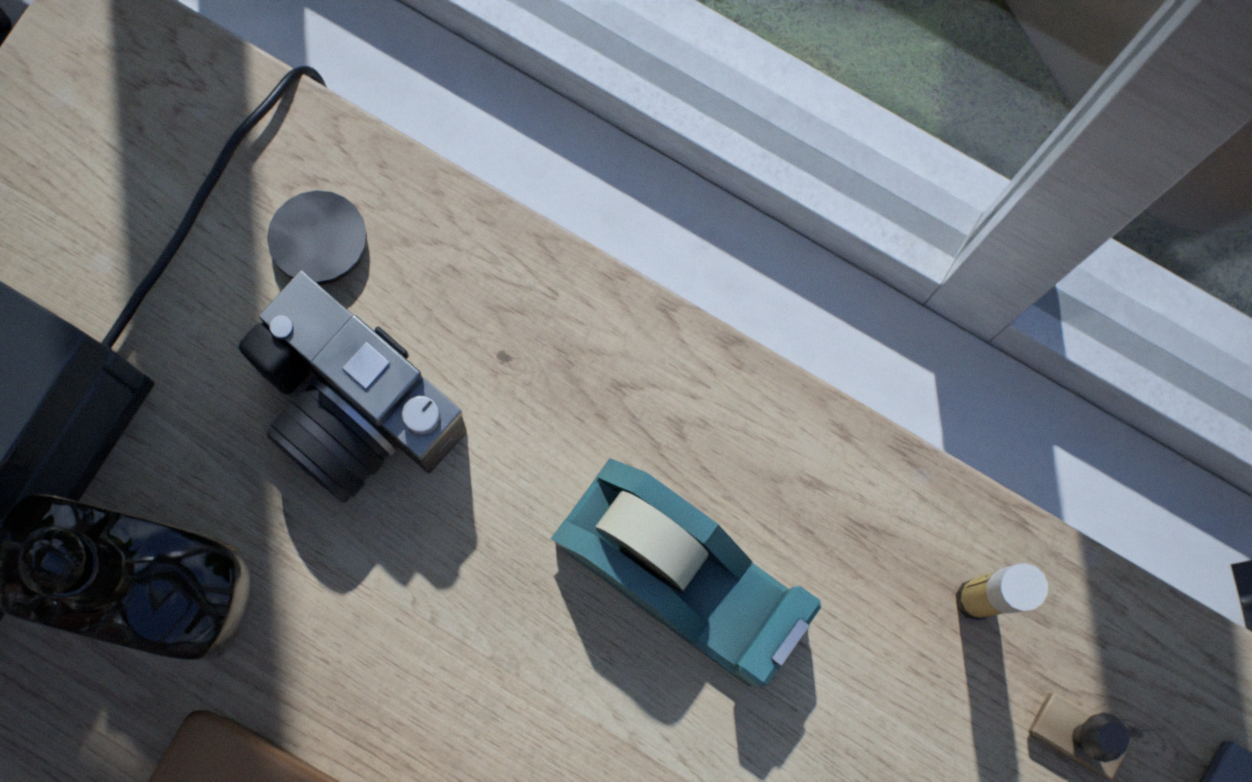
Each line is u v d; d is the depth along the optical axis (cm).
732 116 120.9
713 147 120.5
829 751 91.9
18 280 95.8
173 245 94.6
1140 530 122.0
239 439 94.4
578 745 91.9
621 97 121.1
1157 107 80.4
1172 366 124.3
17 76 97.6
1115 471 122.7
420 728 92.0
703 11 128.4
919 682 92.5
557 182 125.9
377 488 94.0
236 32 127.6
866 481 94.2
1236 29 71.1
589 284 95.9
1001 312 117.1
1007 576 83.4
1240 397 117.9
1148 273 125.4
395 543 93.5
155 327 95.4
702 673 92.5
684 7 128.5
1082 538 93.8
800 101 127.4
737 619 91.0
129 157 96.9
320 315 88.5
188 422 94.5
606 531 86.3
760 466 94.3
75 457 89.3
